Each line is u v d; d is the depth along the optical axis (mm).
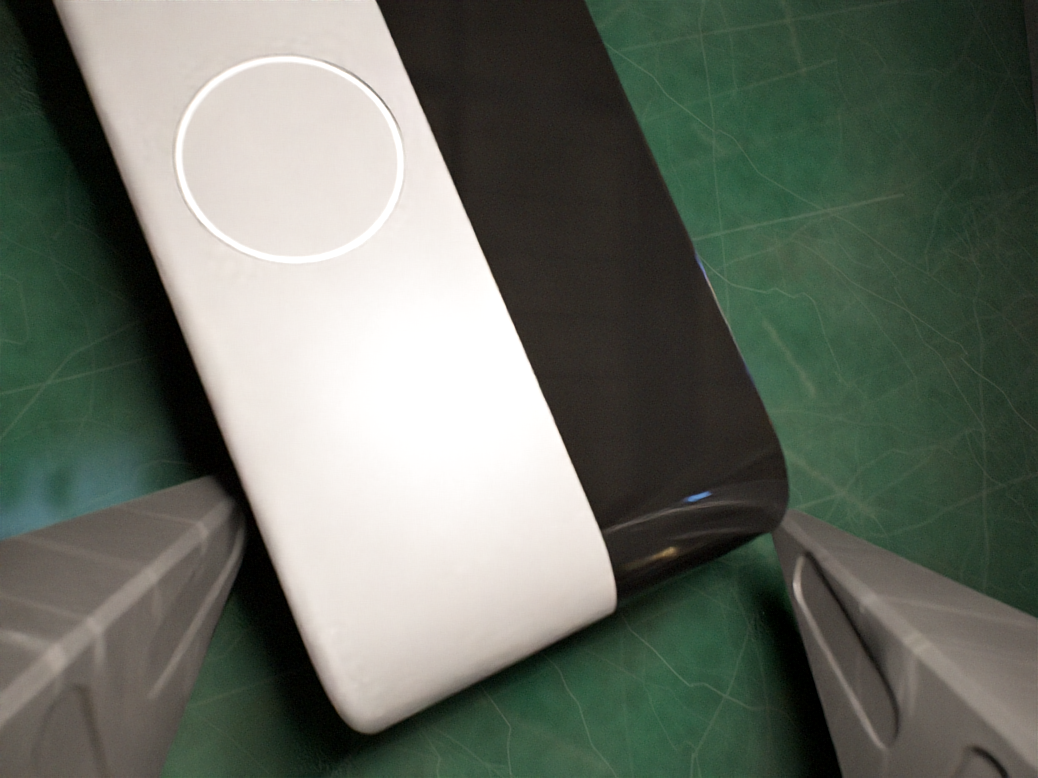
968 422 166
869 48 176
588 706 138
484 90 83
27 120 134
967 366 168
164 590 66
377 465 74
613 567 79
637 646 142
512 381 78
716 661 145
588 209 83
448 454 76
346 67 80
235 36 78
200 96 76
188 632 74
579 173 84
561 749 136
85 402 128
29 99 134
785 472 85
